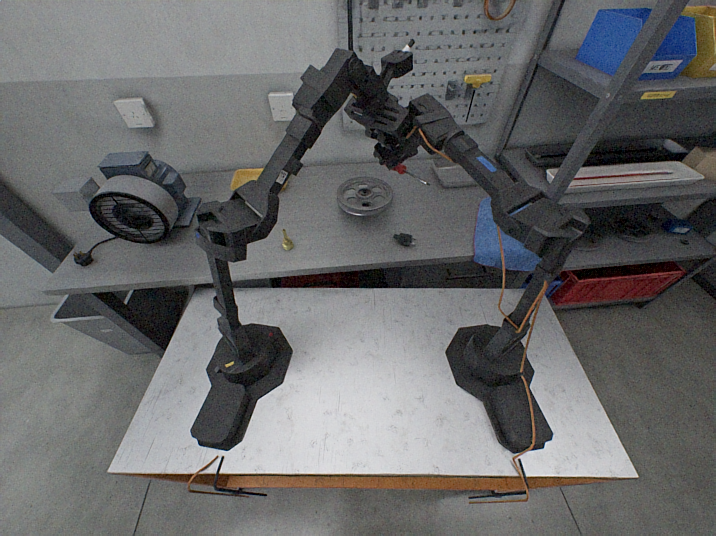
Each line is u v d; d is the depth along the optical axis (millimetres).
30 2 798
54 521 1121
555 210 445
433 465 589
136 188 792
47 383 1469
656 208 1590
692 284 1862
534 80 1086
